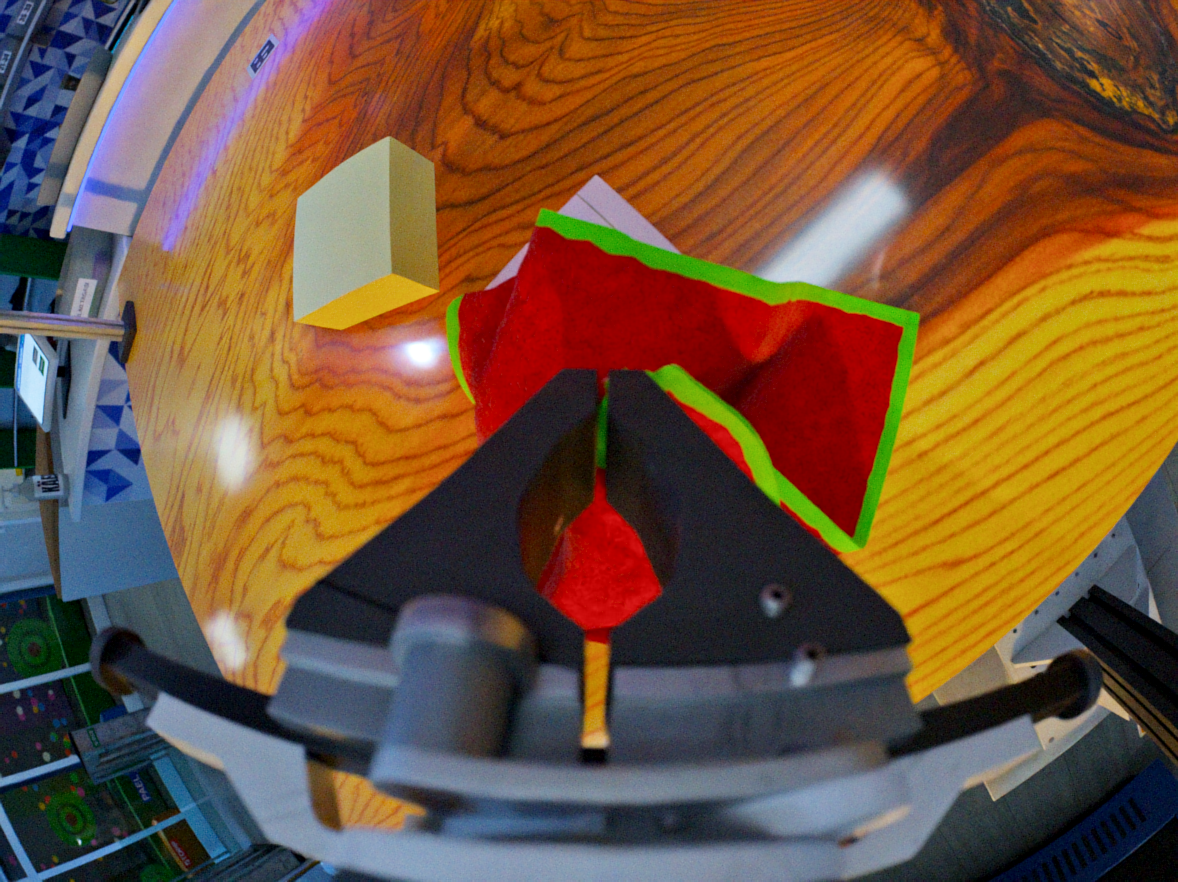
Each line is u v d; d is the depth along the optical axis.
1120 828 0.335
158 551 1.418
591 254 0.134
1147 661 0.166
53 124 0.919
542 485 0.087
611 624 0.163
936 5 0.124
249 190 0.305
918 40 0.132
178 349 0.354
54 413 0.962
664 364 0.133
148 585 2.237
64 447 0.793
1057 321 0.121
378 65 0.247
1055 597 0.310
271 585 0.290
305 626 0.054
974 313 0.136
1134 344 0.105
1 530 1.915
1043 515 0.126
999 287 0.131
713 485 0.080
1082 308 0.116
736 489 0.079
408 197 0.204
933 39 0.129
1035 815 0.577
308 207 0.215
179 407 0.352
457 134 0.219
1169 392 0.097
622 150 0.186
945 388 0.142
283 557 0.281
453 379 0.220
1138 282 0.101
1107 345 0.112
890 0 0.133
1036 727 0.303
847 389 0.155
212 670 1.862
